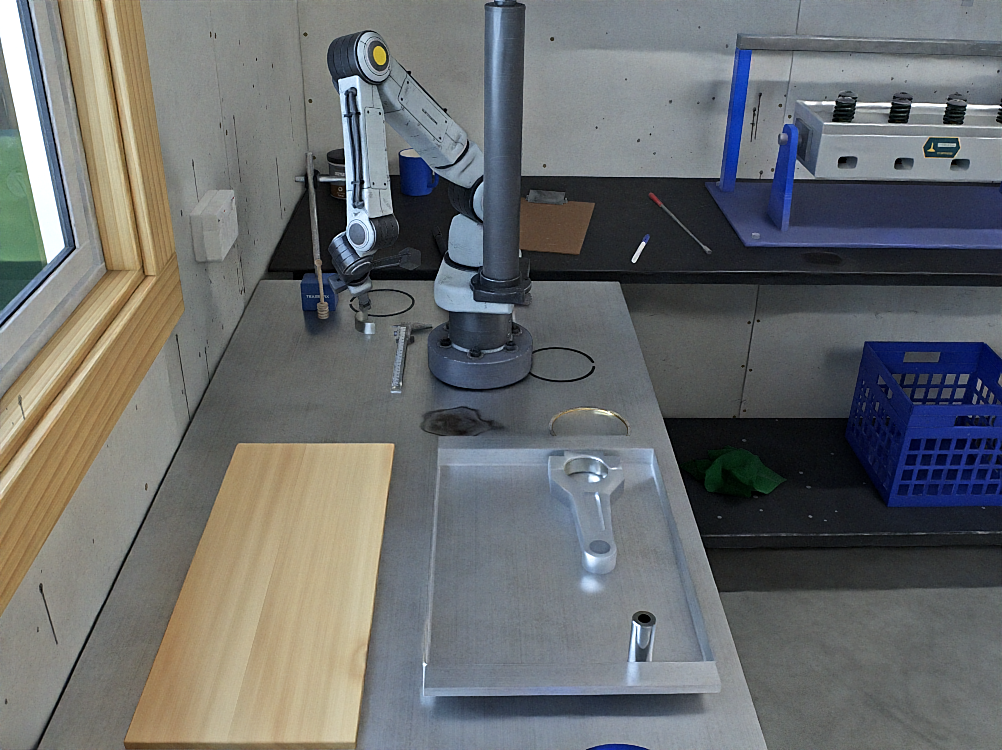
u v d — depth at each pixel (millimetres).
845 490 2519
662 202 2341
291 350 1638
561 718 964
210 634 1038
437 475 1302
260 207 1921
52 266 1090
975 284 2050
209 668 996
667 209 2269
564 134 2462
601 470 1318
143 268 1232
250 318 1743
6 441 872
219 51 1600
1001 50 2237
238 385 1532
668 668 985
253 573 1126
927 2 2329
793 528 2376
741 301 2701
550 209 2272
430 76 2383
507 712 969
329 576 1125
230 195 1517
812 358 2794
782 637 2355
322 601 1088
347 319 1746
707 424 2793
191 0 1437
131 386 1143
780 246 2099
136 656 1023
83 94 1110
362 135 1239
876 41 2221
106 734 933
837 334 2759
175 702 955
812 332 2754
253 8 1843
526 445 1342
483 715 965
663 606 1103
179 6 1379
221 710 948
